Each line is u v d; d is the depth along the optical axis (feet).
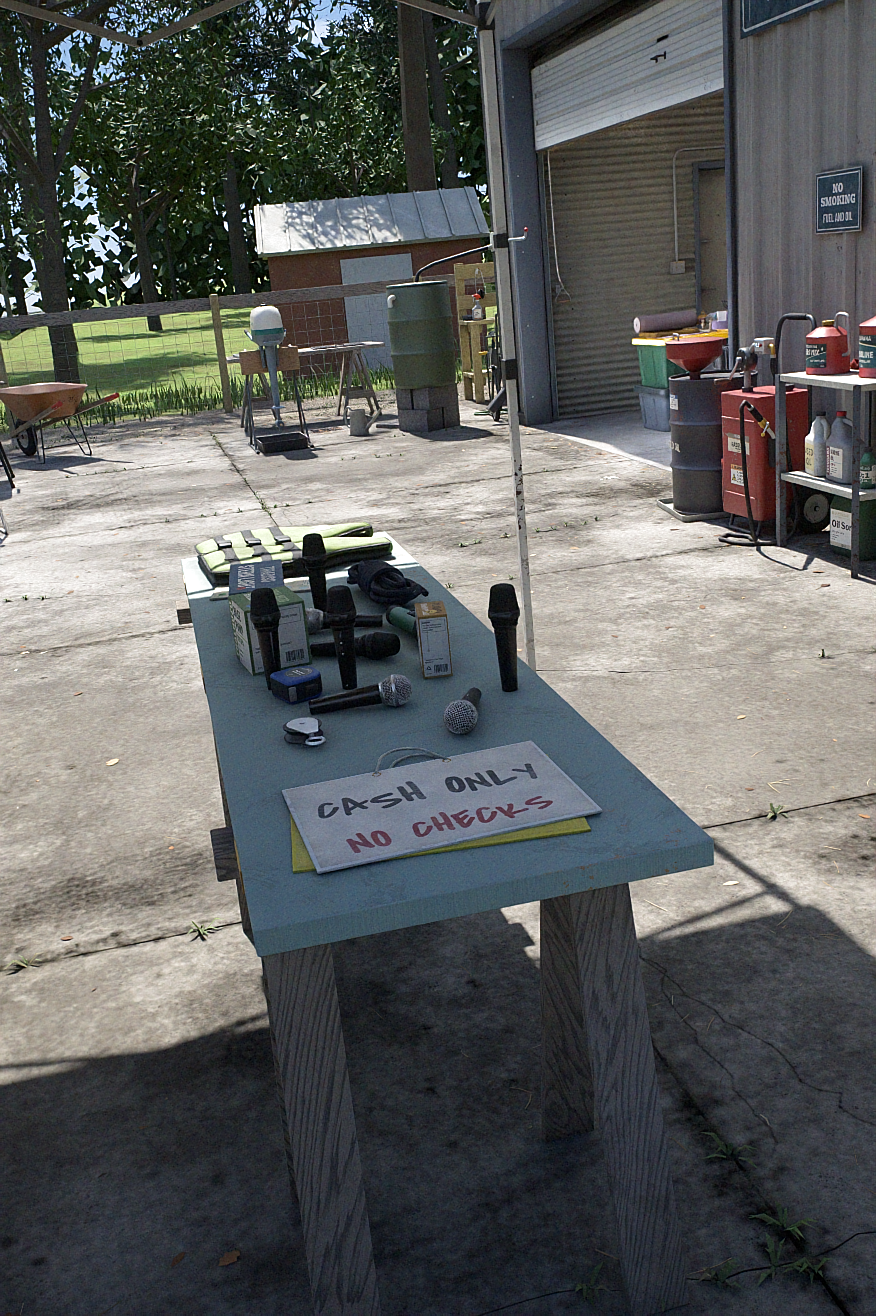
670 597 17.578
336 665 7.309
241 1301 6.156
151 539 25.039
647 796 5.199
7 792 12.816
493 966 8.855
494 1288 6.092
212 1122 7.487
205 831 11.471
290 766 5.870
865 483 17.651
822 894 9.400
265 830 5.215
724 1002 8.190
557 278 35.874
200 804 12.076
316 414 44.471
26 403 37.463
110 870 10.874
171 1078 7.940
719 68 23.812
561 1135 7.063
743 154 22.168
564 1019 6.593
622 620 16.714
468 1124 7.263
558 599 18.005
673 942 8.945
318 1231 5.499
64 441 43.426
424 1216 6.594
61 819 12.030
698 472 22.159
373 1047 8.063
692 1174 6.713
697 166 35.972
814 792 11.106
